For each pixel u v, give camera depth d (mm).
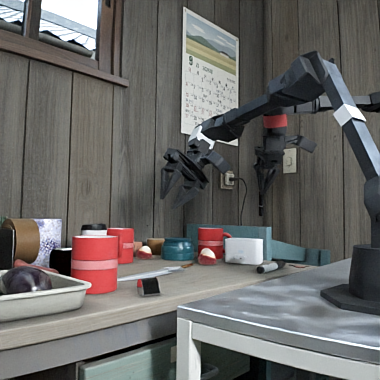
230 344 447
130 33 1309
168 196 1412
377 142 1517
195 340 494
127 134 1283
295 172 1773
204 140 901
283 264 938
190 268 911
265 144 879
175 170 854
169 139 1427
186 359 488
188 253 1070
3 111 989
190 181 929
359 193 1557
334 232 1619
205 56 1590
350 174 1588
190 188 930
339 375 362
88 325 482
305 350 388
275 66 1887
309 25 1760
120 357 529
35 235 767
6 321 434
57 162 1096
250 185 1808
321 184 1674
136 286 677
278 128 857
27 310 449
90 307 521
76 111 1146
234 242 1024
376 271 500
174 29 1470
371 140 595
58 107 1104
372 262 506
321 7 1718
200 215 1539
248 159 1804
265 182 926
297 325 420
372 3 1550
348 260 1060
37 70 1060
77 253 614
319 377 1402
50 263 758
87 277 606
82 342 487
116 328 527
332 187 1637
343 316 458
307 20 1768
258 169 875
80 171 1148
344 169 1608
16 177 1010
